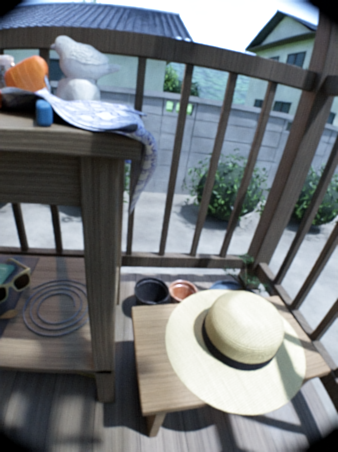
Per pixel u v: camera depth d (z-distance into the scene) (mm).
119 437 519
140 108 660
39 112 219
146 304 785
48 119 226
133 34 555
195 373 466
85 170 265
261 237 947
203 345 515
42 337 534
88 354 517
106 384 529
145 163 280
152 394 425
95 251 325
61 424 522
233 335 456
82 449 478
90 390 613
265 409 413
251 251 1018
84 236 310
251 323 462
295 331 596
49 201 289
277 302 687
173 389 438
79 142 231
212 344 490
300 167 784
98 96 507
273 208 876
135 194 374
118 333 792
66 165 269
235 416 594
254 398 428
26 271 646
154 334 546
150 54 585
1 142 220
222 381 451
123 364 697
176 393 432
